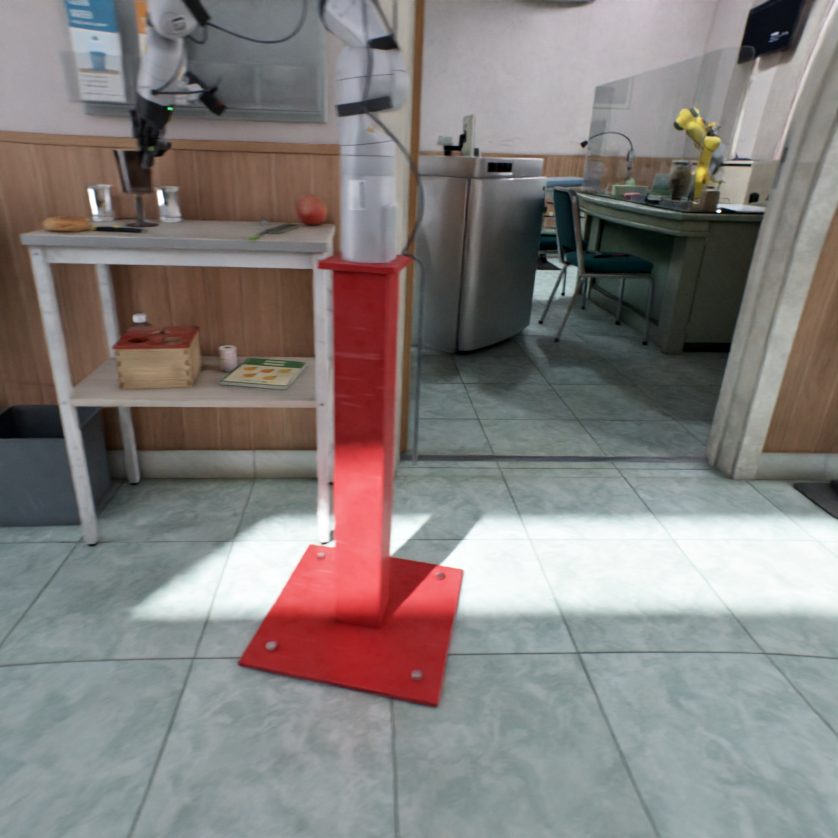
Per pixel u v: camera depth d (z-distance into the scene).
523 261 3.268
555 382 2.819
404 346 1.968
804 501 1.892
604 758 1.068
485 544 1.633
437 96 7.228
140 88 1.265
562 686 1.206
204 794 0.992
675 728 1.129
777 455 1.980
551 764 1.053
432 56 7.071
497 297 3.142
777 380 1.875
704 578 1.530
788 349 1.839
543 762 1.056
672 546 1.650
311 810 0.971
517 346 3.338
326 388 1.448
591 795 1.009
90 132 1.551
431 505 1.804
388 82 0.949
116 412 1.825
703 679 1.235
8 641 1.284
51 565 1.508
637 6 6.990
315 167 1.596
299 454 1.902
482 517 1.753
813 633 1.373
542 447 2.186
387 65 0.943
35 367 1.762
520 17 6.968
